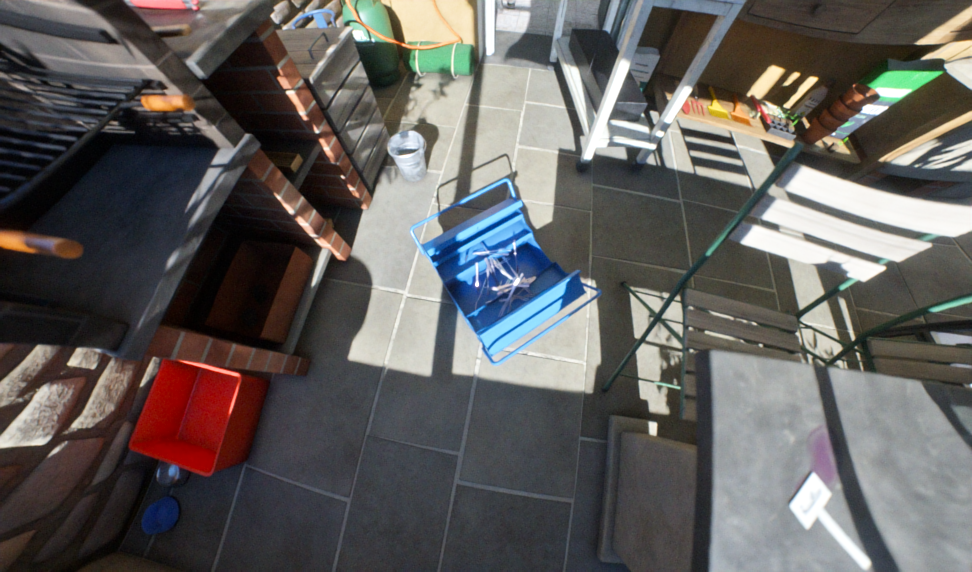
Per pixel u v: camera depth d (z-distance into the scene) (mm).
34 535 670
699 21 1279
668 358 1085
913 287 1200
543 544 861
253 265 1051
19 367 598
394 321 1142
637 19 751
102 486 769
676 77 1510
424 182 1401
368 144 1244
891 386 332
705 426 338
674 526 565
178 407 959
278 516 877
